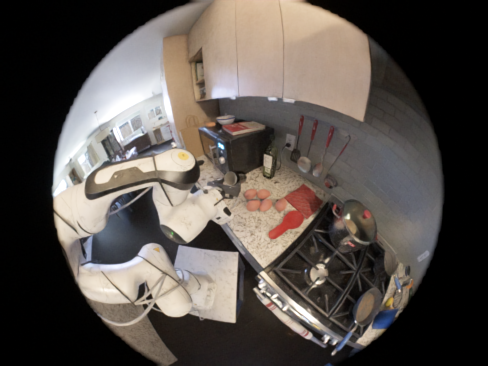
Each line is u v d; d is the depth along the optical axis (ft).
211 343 1.383
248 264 3.839
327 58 0.389
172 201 0.736
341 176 1.803
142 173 0.454
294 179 2.592
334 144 1.648
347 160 1.564
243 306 2.683
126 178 0.381
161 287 0.519
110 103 2.717
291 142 2.430
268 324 2.108
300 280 1.207
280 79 0.905
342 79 0.449
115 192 0.340
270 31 0.432
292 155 2.453
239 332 1.888
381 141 0.860
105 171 0.294
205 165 3.103
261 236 1.705
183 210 0.755
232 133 2.050
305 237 1.670
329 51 0.314
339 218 1.295
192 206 0.815
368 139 1.055
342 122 1.309
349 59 0.246
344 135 1.401
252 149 2.359
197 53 1.550
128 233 4.252
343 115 1.224
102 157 7.916
